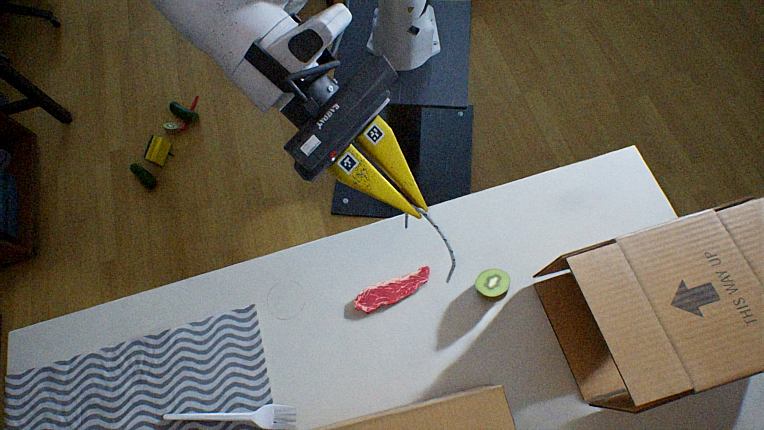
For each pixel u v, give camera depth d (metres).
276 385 0.687
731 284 0.540
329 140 0.391
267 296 0.740
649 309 0.536
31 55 1.979
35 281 1.575
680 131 1.608
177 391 0.693
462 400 0.539
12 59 1.978
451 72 1.066
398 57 1.047
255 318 0.727
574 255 0.590
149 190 1.678
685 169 1.552
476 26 1.855
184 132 1.764
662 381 0.506
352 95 0.389
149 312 0.745
